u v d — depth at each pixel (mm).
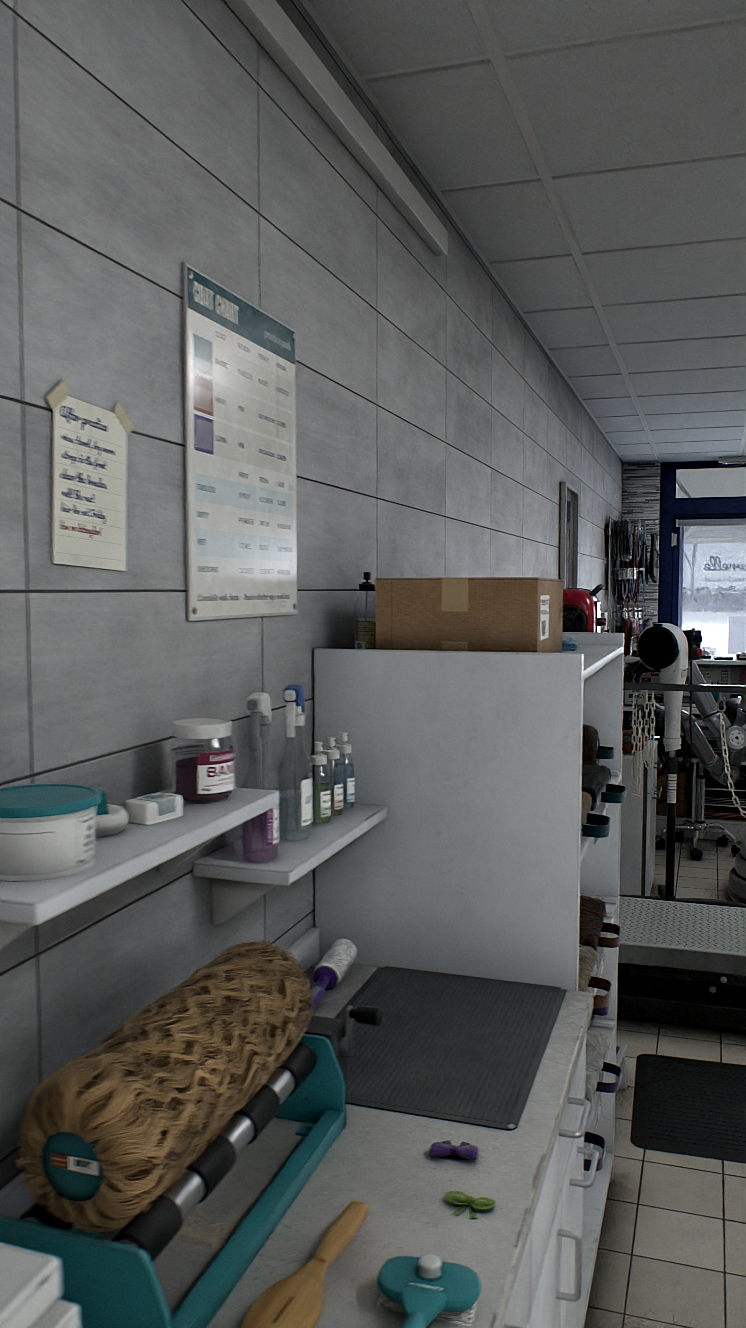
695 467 8040
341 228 1963
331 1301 978
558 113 2147
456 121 2186
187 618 1415
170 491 1369
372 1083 1409
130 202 1258
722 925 3737
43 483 1108
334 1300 980
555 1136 1313
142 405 1296
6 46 1031
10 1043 1076
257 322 1599
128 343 1262
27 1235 908
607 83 2018
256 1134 1113
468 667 1775
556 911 1757
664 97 2075
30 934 1104
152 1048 980
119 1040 1000
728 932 3660
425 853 1824
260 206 1615
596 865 2580
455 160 2386
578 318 3788
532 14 1774
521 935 1779
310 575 1853
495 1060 1476
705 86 2028
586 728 2432
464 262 2919
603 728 2550
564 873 1748
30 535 1089
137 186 1272
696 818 5963
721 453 7559
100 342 1204
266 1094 1158
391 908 1852
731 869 5105
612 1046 2599
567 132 2238
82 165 1161
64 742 1156
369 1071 1444
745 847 4960
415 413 2477
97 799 980
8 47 1034
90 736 1204
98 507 1203
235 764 1577
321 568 1905
